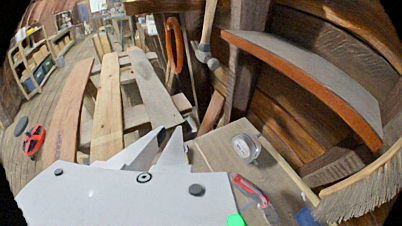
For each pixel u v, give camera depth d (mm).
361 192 79
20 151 760
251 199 263
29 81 1292
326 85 133
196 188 51
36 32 1316
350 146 191
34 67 1340
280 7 278
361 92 154
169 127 523
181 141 127
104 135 459
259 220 231
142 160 106
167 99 639
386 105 121
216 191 51
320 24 215
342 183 126
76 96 590
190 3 487
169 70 1454
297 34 282
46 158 327
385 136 97
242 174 304
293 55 197
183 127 700
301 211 226
